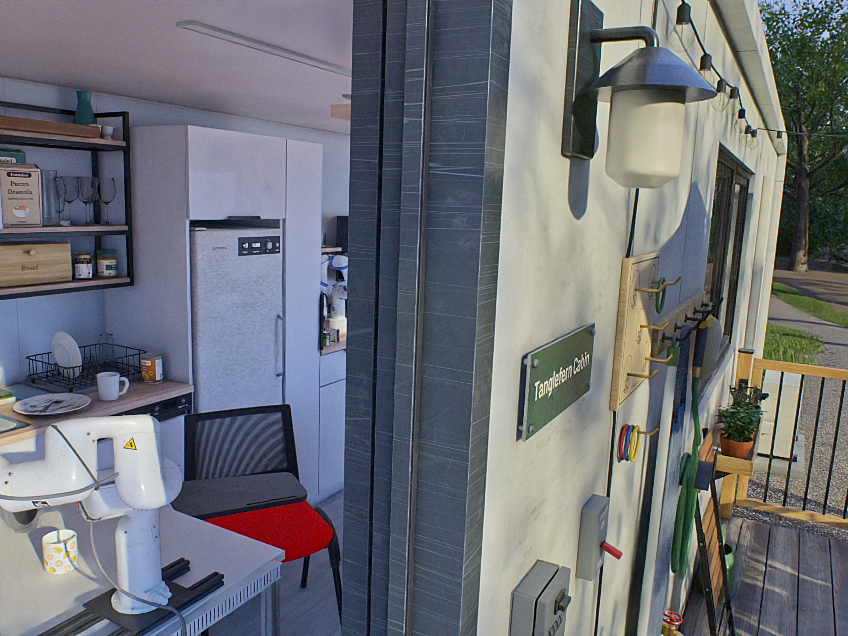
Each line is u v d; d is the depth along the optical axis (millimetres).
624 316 1124
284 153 3205
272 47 1928
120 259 3002
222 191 2894
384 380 685
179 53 2082
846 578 3255
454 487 661
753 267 4371
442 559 680
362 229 699
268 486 2367
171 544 1871
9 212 2505
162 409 2749
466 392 641
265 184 3118
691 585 3145
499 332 684
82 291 3005
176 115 3336
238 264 3018
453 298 635
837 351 9425
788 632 2817
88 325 3051
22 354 2796
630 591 1602
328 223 4510
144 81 2632
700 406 2649
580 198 872
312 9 1546
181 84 2682
